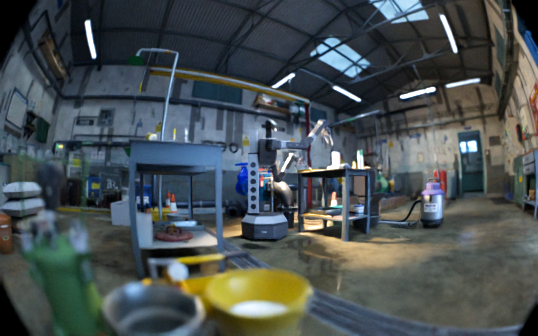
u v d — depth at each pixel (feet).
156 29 9.346
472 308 1.068
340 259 4.473
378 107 22.922
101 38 7.589
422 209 6.336
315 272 3.828
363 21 11.057
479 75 9.291
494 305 0.739
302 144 6.498
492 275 1.398
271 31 12.237
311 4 9.882
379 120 22.935
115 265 3.061
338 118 24.263
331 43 13.743
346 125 24.066
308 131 15.841
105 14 5.902
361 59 14.909
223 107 15.353
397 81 18.734
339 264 4.151
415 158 18.857
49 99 5.730
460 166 13.927
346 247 5.410
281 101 19.368
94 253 3.265
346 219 6.049
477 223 4.662
